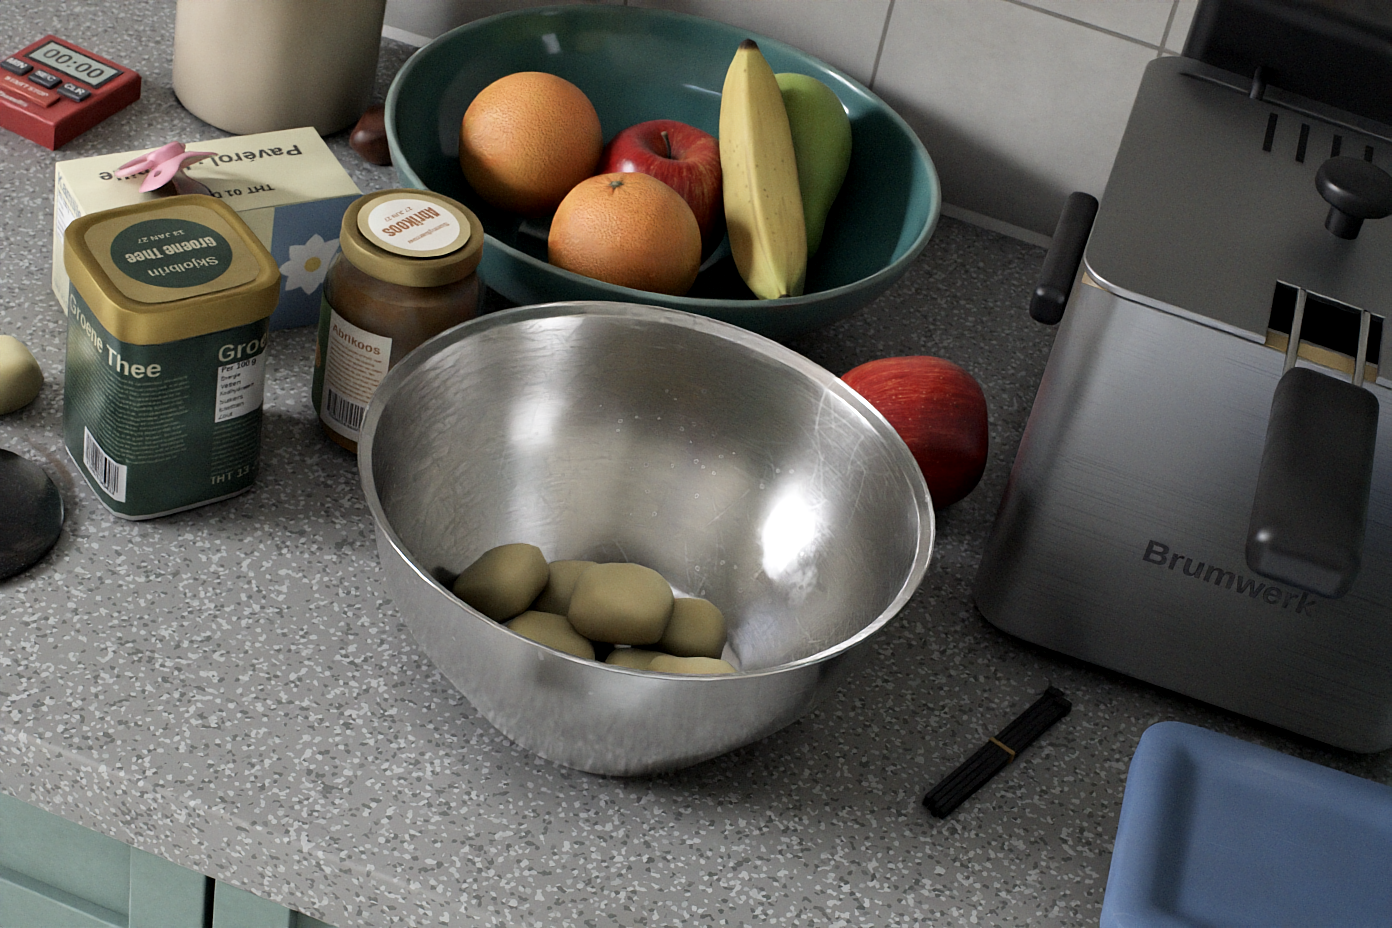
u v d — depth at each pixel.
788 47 1.320
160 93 1.320
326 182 1.141
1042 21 1.292
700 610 1.016
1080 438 0.997
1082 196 1.114
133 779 0.921
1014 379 1.253
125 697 0.954
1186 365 0.962
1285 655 1.027
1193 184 1.032
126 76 1.296
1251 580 1.010
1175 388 0.970
